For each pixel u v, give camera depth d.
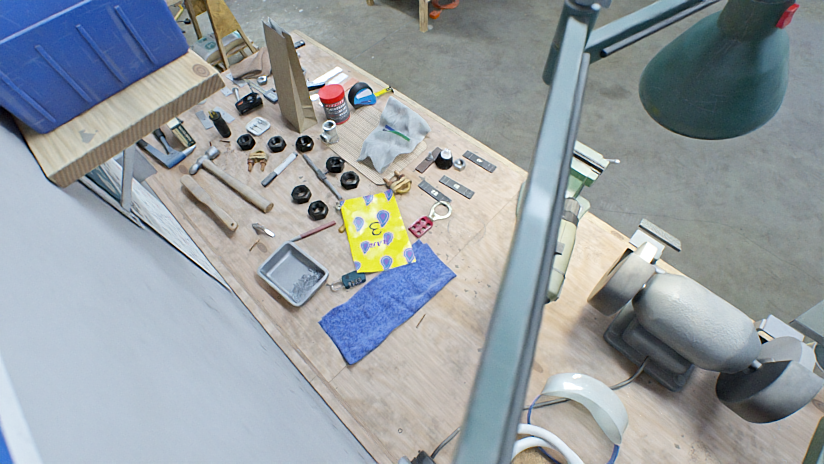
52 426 0.116
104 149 0.310
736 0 0.357
